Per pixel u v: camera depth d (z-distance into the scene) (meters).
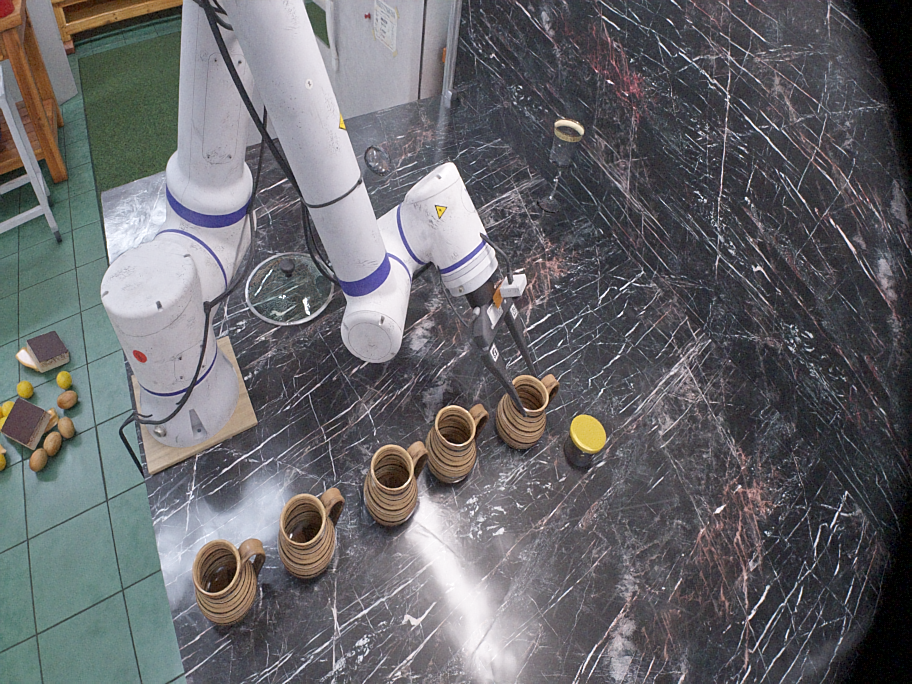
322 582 0.790
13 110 2.358
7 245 2.542
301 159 0.600
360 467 0.914
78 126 3.327
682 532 0.851
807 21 0.744
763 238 0.953
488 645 0.740
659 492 0.899
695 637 0.742
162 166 3.004
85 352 2.121
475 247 0.785
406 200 0.795
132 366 0.819
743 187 0.963
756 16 0.831
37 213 2.403
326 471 0.907
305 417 0.975
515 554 0.827
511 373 1.058
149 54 4.070
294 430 0.957
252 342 1.086
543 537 0.845
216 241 0.872
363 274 0.704
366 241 0.681
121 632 1.460
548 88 1.393
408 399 1.009
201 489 0.877
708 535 0.847
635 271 1.274
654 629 0.752
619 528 0.856
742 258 1.009
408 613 0.766
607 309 1.185
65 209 2.739
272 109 0.570
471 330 1.129
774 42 0.816
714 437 0.974
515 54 1.472
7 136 2.837
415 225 0.791
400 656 0.728
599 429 0.905
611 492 0.898
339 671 0.713
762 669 0.705
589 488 0.903
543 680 0.710
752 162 0.930
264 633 0.739
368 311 0.718
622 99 1.179
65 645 1.419
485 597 0.783
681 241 1.142
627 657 0.728
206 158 0.775
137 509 1.707
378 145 1.601
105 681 1.371
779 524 0.857
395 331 0.730
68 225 2.651
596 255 1.306
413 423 0.975
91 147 3.141
